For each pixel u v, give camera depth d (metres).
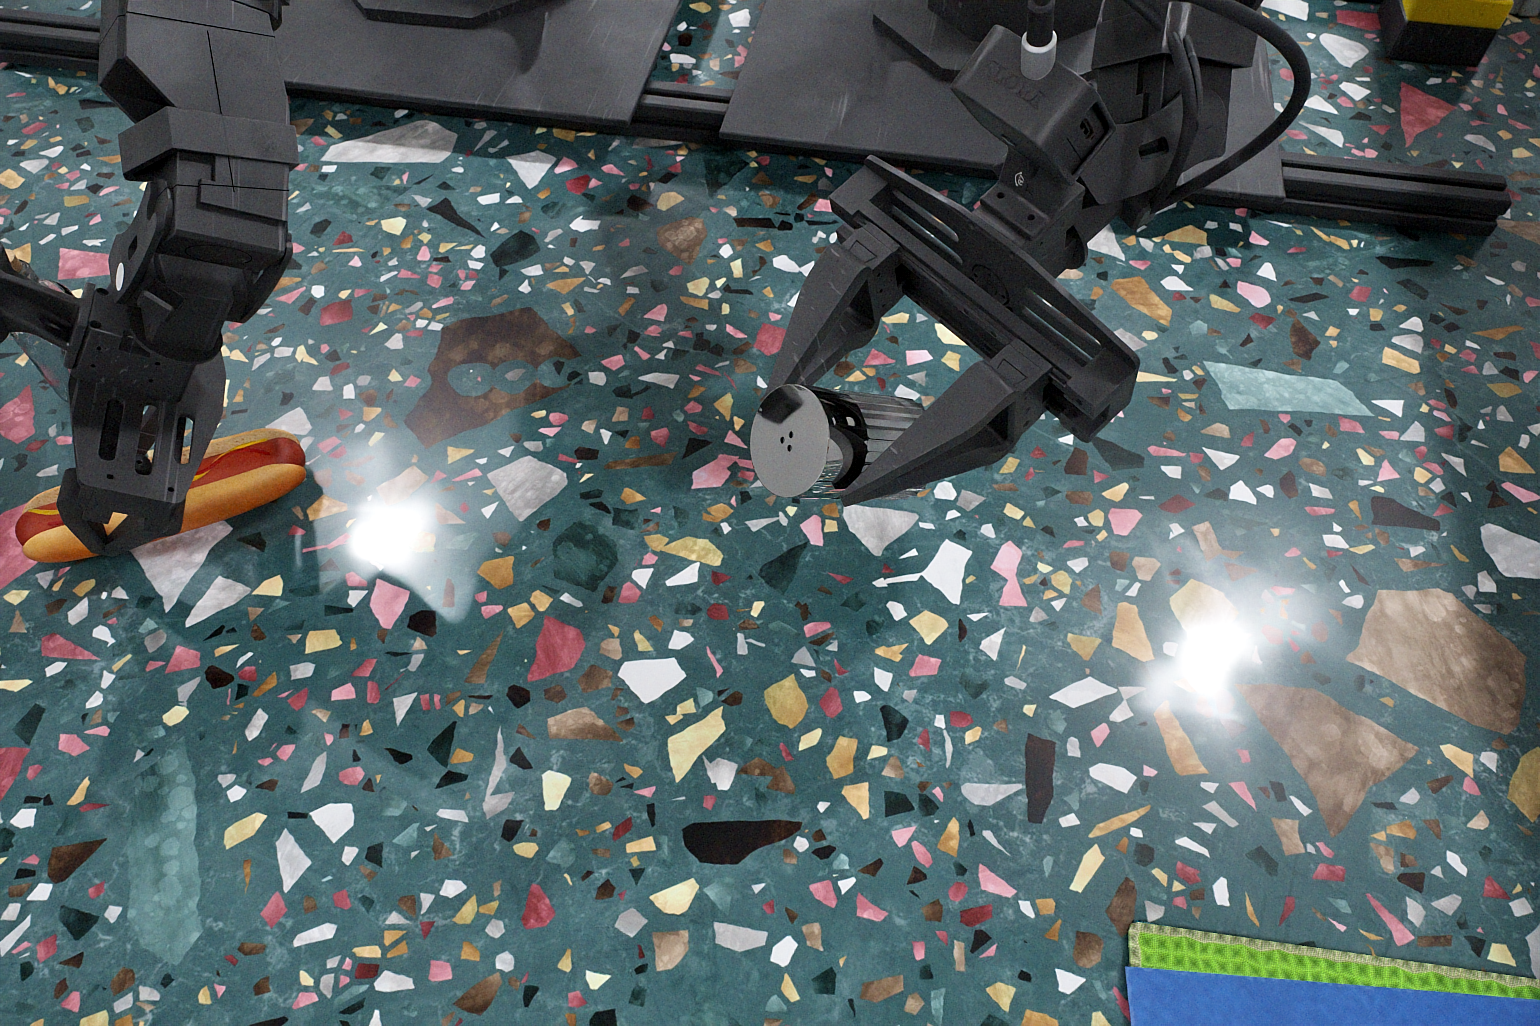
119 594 0.585
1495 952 0.478
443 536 0.607
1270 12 0.909
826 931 0.484
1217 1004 0.461
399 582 0.589
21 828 0.512
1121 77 0.471
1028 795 0.520
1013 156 0.422
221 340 0.527
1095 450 0.641
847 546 0.602
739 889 0.495
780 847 0.506
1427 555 0.598
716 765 0.529
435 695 0.551
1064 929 0.484
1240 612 0.578
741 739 0.537
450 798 0.520
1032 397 0.433
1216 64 0.455
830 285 0.451
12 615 0.578
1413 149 0.803
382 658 0.563
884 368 0.679
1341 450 0.640
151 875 0.499
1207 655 0.563
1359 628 0.572
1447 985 0.466
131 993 0.470
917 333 0.696
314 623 0.575
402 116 0.829
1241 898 0.492
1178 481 0.628
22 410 0.661
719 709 0.546
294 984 0.472
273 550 0.602
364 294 0.718
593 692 0.552
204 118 0.455
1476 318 0.703
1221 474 0.630
